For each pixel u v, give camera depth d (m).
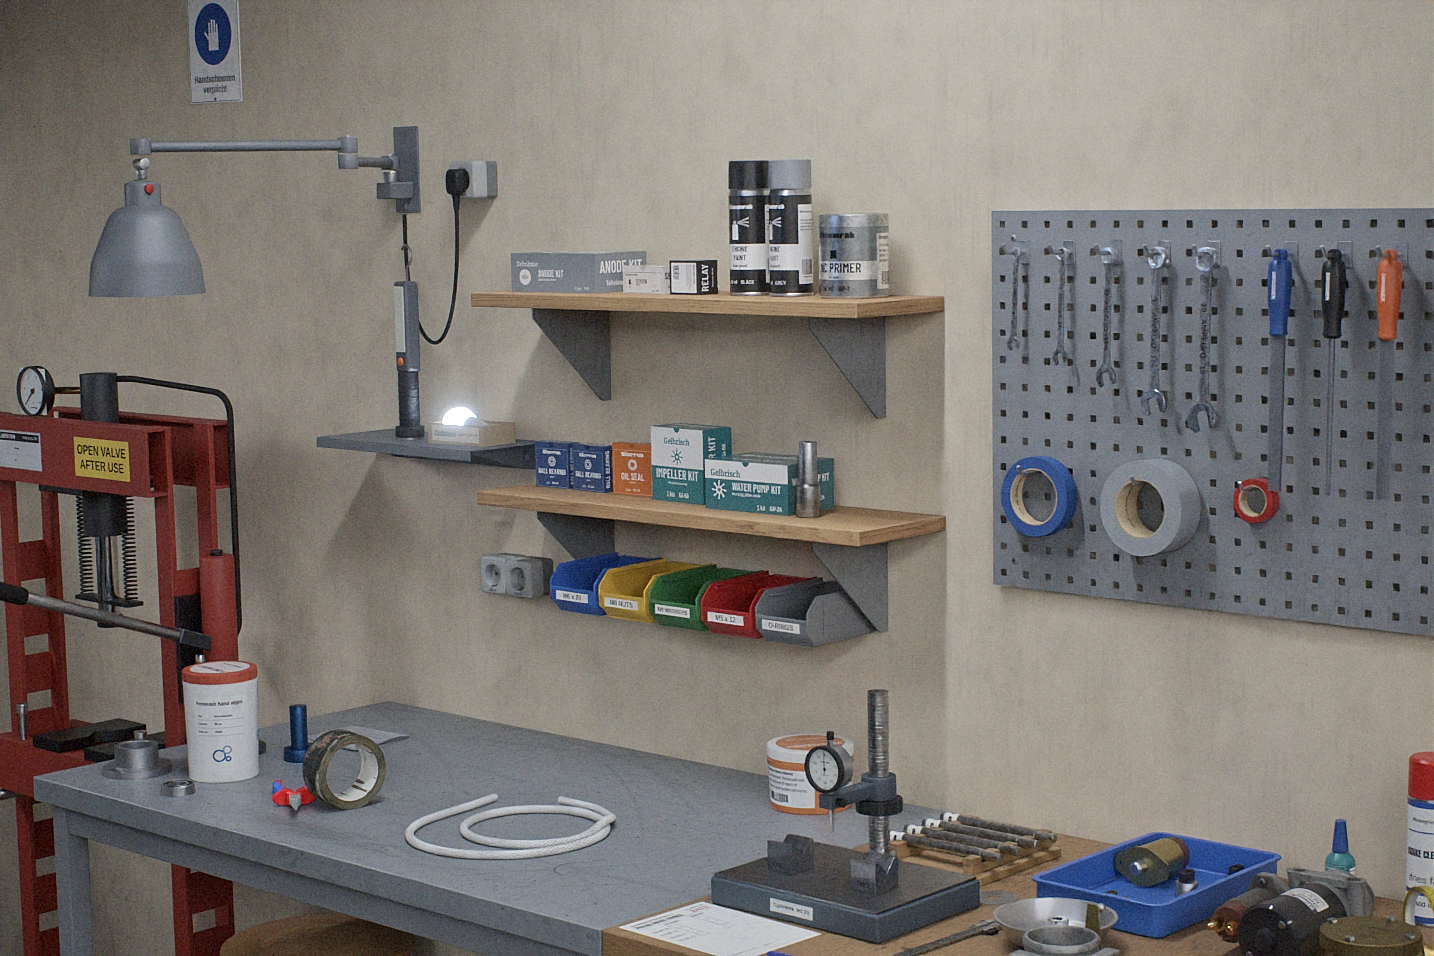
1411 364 3.090
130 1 4.874
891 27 3.609
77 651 5.237
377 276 4.450
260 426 4.728
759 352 3.847
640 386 4.029
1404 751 3.169
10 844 5.499
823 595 3.637
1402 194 3.093
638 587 3.967
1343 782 3.232
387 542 4.506
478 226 4.255
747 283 3.699
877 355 3.661
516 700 4.311
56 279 5.149
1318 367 3.178
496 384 4.264
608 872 3.384
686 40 3.885
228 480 4.474
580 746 4.142
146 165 3.763
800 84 3.737
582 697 4.197
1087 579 3.453
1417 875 3.072
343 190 4.490
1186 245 3.291
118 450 4.382
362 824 3.662
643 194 3.981
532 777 3.933
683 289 3.771
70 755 4.590
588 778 3.919
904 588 3.698
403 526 4.471
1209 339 3.256
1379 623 3.156
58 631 4.817
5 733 4.787
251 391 4.736
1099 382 3.371
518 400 4.230
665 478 3.852
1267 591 3.261
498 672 4.336
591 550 4.064
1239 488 3.243
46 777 3.993
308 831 3.628
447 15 4.254
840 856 3.294
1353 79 3.123
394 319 4.430
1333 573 3.193
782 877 3.201
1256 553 3.266
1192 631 3.365
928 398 3.632
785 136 3.767
